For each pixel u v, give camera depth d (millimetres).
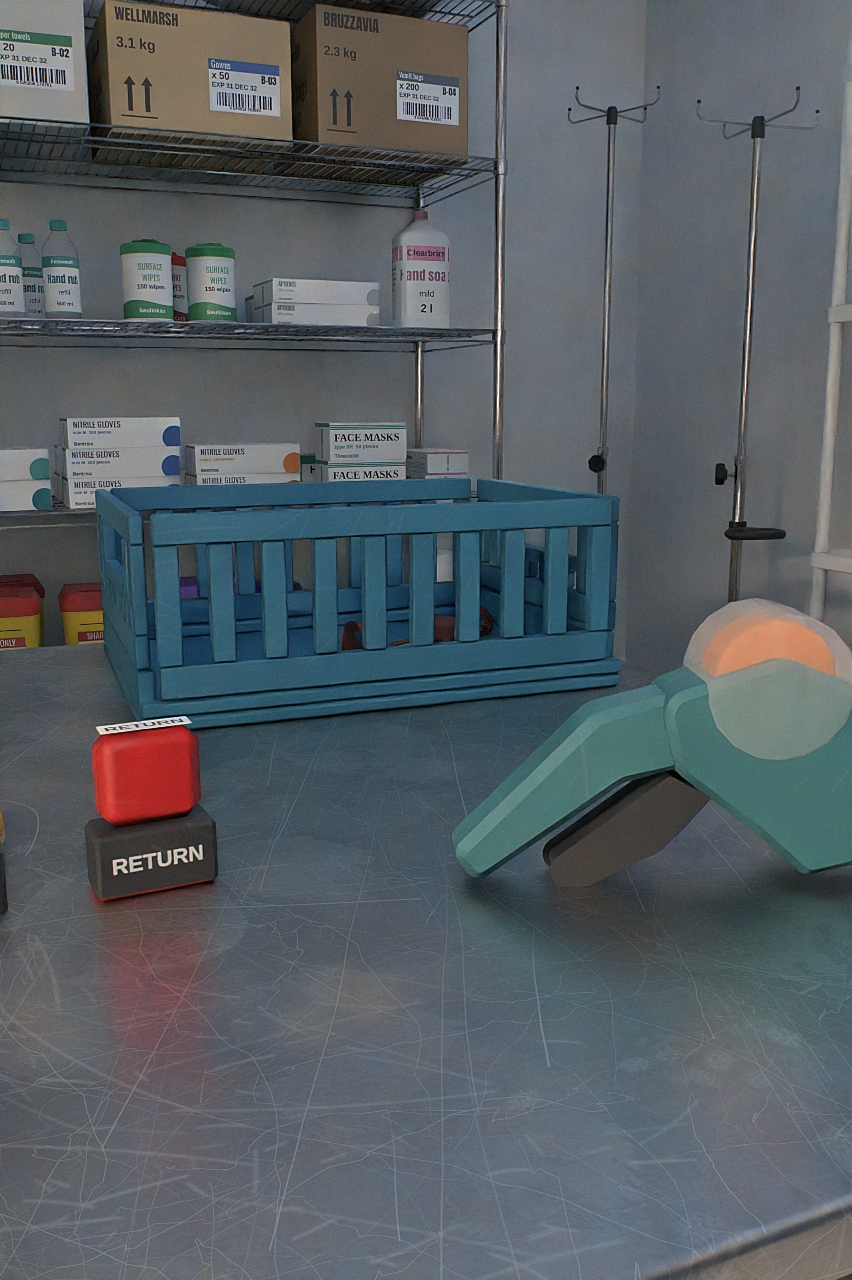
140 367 2734
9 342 2607
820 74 2494
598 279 3175
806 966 465
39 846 598
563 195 3082
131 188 2618
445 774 714
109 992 447
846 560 1964
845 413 2520
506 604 881
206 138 2241
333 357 2918
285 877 557
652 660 3325
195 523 780
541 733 802
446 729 813
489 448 3145
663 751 529
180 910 521
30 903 528
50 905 526
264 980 457
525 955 477
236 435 2859
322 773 716
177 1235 314
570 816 537
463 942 489
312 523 811
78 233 2618
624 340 3246
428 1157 348
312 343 2889
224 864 574
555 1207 325
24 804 661
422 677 870
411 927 503
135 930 501
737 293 2826
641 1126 362
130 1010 434
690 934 495
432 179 2663
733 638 524
